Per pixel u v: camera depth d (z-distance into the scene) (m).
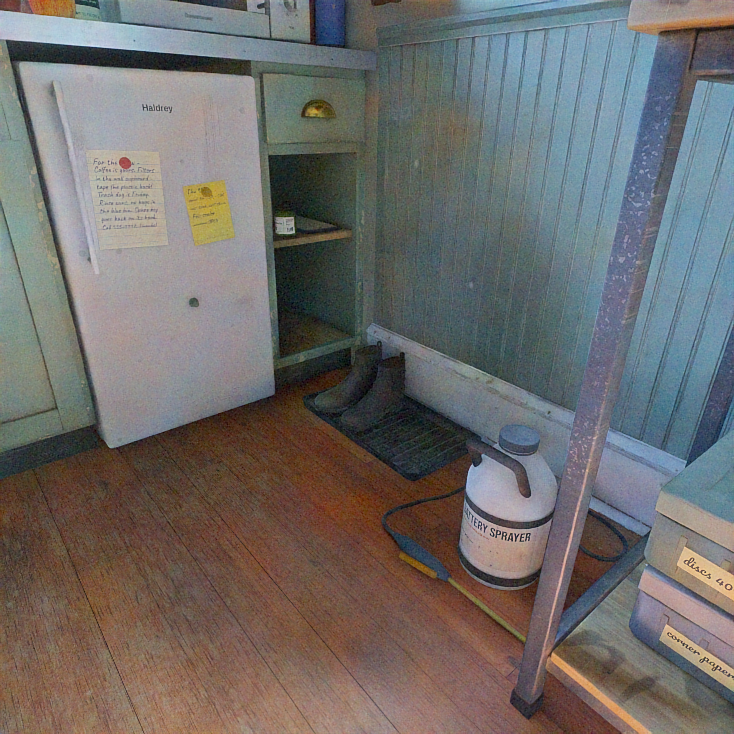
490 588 0.957
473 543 0.944
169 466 1.269
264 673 0.805
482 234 1.235
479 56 1.118
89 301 1.108
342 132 1.376
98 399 1.196
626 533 1.091
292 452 1.330
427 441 1.377
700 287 0.910
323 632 0.870
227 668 0.811
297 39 1.281
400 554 0.996
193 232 1.196
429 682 0.796
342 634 0.867
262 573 0.979
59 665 0.810
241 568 0.989
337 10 1.297
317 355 1.612
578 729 0.739
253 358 1.420
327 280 1.741
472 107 1.165
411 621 0.892
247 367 1.417
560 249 1.093
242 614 0.899
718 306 0.896
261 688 0.784
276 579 0.967
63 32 0.927
